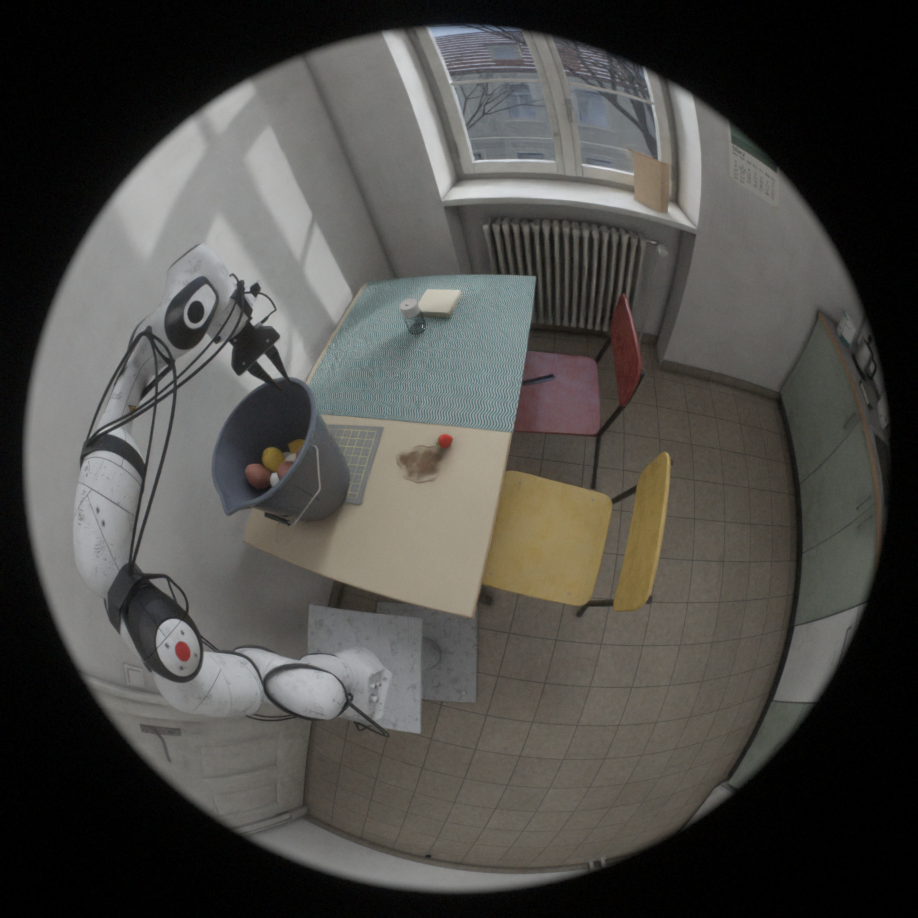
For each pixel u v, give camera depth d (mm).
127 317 389
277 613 1064
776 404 1417
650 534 655
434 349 1017
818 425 876
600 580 1312
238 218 613
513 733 1073
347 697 460
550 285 1511
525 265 1579
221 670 300
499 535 1037
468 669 1241
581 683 1126
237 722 720
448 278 1181
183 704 197
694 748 740
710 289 1085
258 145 490
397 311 1142
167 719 381
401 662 750
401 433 906
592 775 861
